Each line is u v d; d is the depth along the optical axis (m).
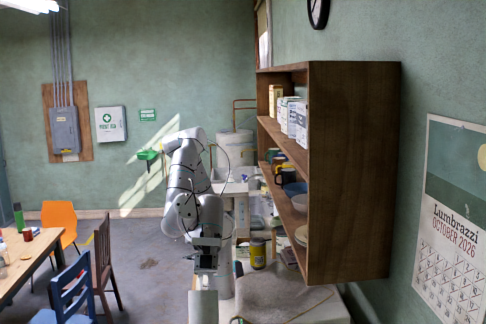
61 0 4.772
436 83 0.790
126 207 5.469
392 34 0.993
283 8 2.754
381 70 0.958
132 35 4.951
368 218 1.046
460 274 0.709
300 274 1.404
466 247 0.690
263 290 1.363
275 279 1.437
